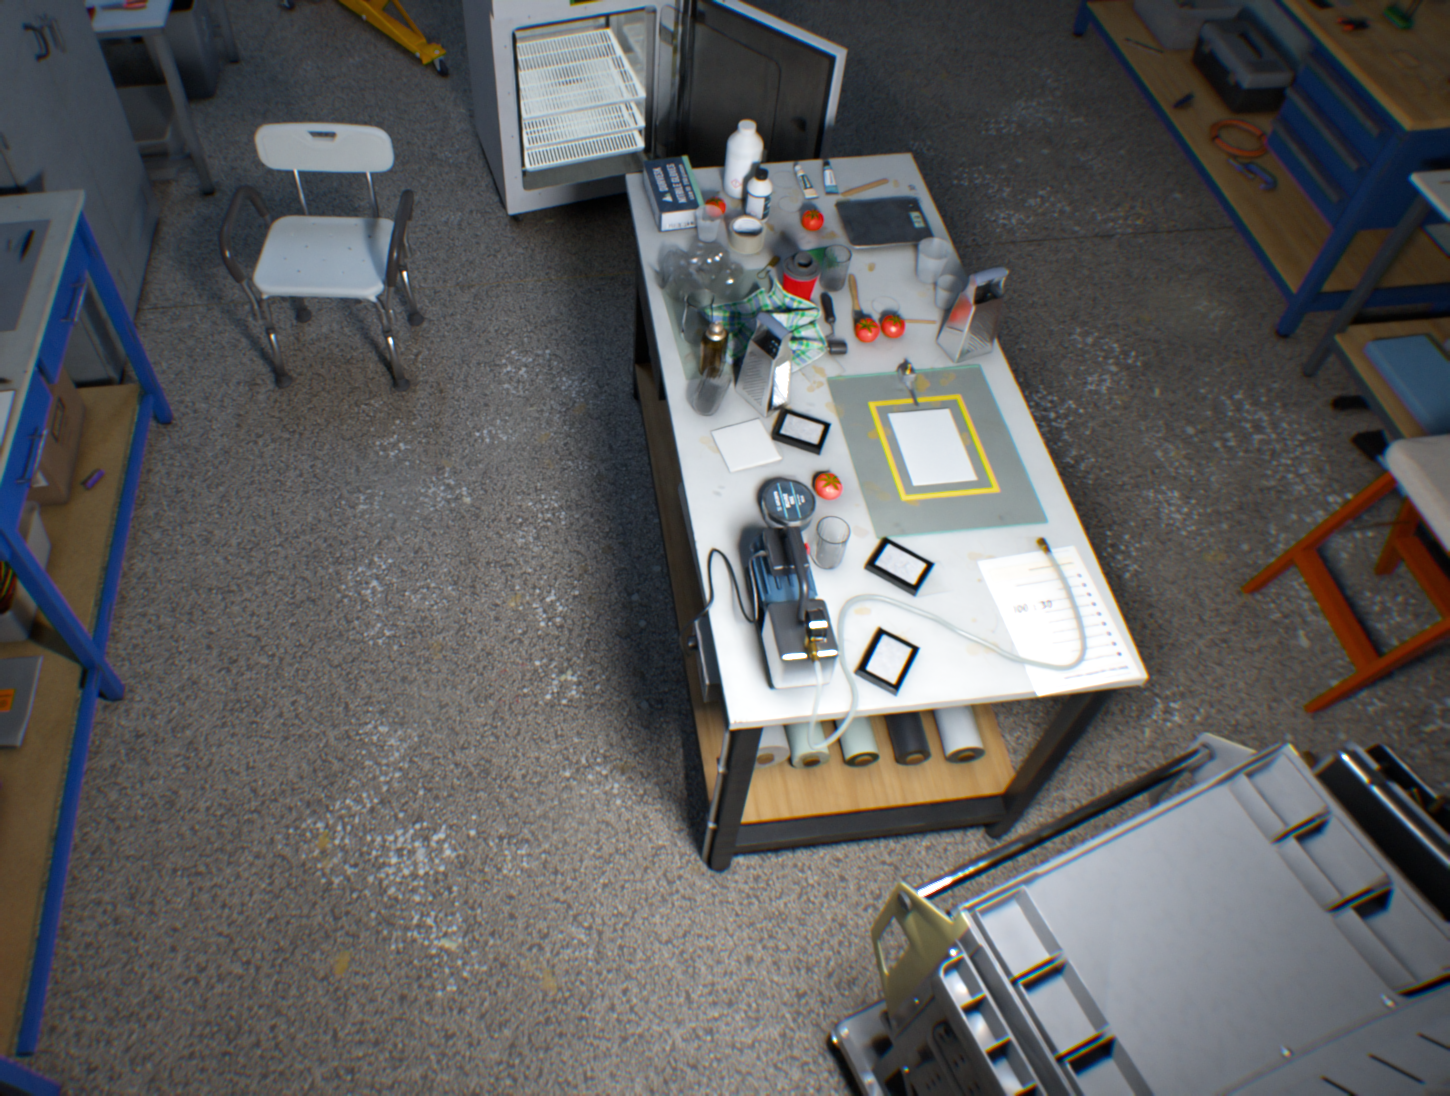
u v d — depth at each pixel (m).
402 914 2.642
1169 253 4.114
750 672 2.089
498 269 4.077
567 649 3.086
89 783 2.847
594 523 3.355
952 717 2.666
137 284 3.918
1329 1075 1.501
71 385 3.284
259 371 3.760
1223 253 4.115
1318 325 3.874
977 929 1.633
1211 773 2.006
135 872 2.702
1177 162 4.464
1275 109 4.371
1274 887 1.716
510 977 2.551
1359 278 3.766
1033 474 2.381
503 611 3.164
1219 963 1.646
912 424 2.464
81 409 3.343
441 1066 2.431
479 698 2.995
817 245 2.853
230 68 4.920
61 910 2.641
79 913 2.637
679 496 3.131
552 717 2.959
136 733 2.935
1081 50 4.984
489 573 3.245
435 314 3.930
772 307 2.670
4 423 2.432
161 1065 2.427
